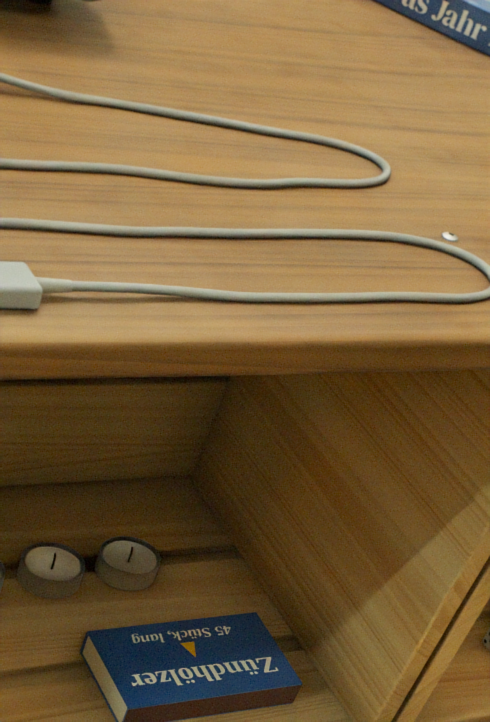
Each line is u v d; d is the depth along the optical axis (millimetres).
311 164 685
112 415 926
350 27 851
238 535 953
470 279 637
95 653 823
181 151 656
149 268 564
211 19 796
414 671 813
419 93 799
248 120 705
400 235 644
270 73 760
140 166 632
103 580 896
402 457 788
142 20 766
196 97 708
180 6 798
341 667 862
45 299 525
